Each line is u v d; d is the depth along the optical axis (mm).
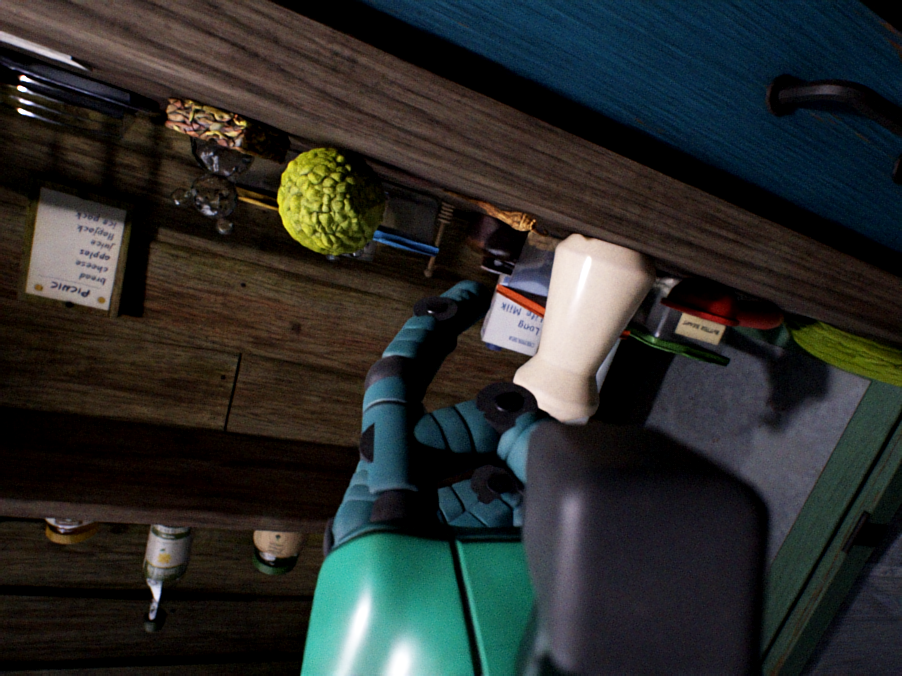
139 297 770
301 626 1063
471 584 91
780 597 690
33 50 251
